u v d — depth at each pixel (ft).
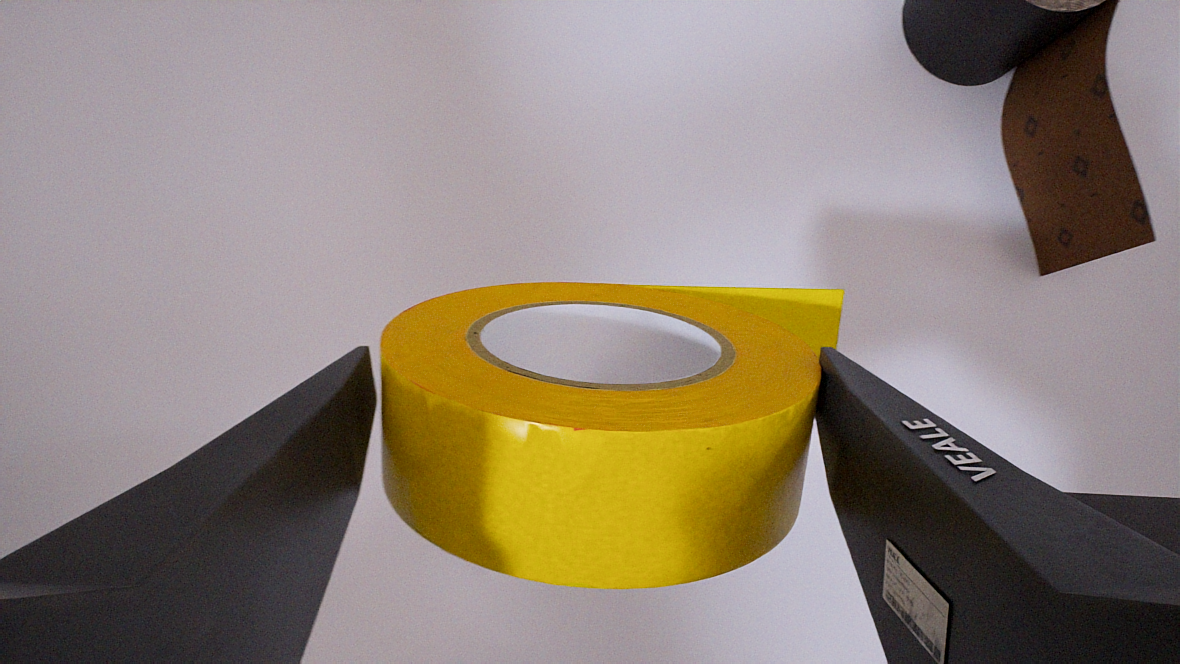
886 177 1.215
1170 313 1.215
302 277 1.158
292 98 1.183
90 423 1.124
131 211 1.156
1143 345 1.208
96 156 1.161
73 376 1.130
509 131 1.194
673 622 1.136
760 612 1.143
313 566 0.351
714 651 1.134
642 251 1.186
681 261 1.187
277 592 0.321
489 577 1.130
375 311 1.159
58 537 0.260
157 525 0.267
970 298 1.202
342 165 1.177
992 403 1.188
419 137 1.187
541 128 1.197
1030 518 0.269
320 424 0.347
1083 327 1.206
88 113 1.167
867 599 0.358
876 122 1.222
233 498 0.285
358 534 1.127
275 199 1.168
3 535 1.104
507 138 1.193
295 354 1.147
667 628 1.134
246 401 1.138
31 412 1.122
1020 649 0.253
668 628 1.134
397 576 1.124
